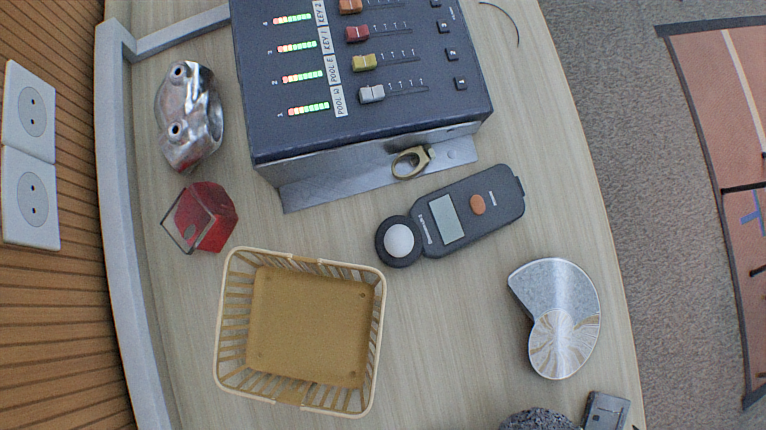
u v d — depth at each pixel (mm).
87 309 424
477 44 572
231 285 469
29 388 297
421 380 517
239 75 459
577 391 509
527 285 493
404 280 534
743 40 1520
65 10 451
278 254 458
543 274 496
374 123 476
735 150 1451
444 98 498
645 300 1392
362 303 528
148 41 571
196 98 513
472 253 536
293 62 471
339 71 479
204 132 507
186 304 535
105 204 468
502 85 564
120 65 514
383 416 512
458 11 525
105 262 459
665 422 1327
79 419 355
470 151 550
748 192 1427
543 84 563
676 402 1335
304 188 548
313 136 460
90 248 456
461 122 519
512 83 564
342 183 548
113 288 454
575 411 505
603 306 522
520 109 559
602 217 538
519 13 578
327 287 531
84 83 492
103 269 476
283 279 534
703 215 1426
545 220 539
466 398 513
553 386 511
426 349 522
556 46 1524
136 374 441
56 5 430
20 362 295
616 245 1422
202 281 539
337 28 489
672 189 1442
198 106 506
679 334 1370
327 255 540
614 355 513
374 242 540
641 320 1383
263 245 543
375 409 513
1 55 324
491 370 516
